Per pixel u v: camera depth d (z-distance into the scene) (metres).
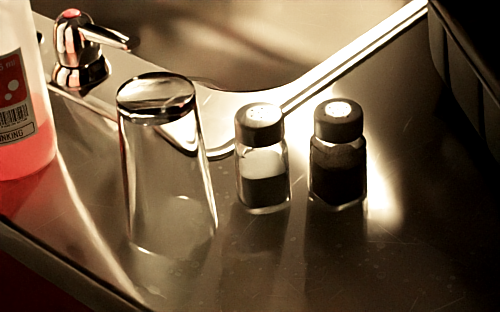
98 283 0.741
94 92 0.950
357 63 0.965
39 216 0.804
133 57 0.999
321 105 0.765
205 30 1.408
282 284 0.725
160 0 1.463
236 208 0.799
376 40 0.999
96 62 0.995
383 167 0.833
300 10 1.297
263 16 1.347
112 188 0.829
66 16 0.936
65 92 0.950
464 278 0.720
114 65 0.988
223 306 0.710
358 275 0.729
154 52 1.386
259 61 1.343
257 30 1.360
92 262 0.756
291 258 0.748
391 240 0.758
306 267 0.739
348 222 0.778
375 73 0.953
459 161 0.834
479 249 0.745
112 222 0.793
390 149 0.853
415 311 0.696
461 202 0.790
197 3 1.421
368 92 0.927
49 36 1.044
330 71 0.957
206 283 0.731
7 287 0.924
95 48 0.952
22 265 0.876
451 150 0.847
